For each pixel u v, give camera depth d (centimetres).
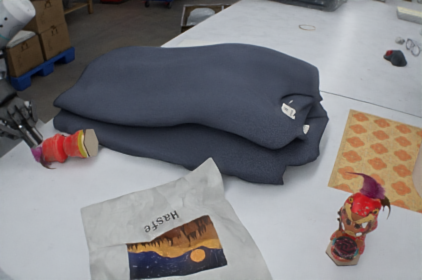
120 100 79.4
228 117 65.7
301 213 62.6
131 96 79.8
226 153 67.7
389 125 85.1
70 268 53.2
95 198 66.3
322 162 74.0
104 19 474.8
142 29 424.6
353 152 76.4
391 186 67.1
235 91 69.7
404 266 51.6
